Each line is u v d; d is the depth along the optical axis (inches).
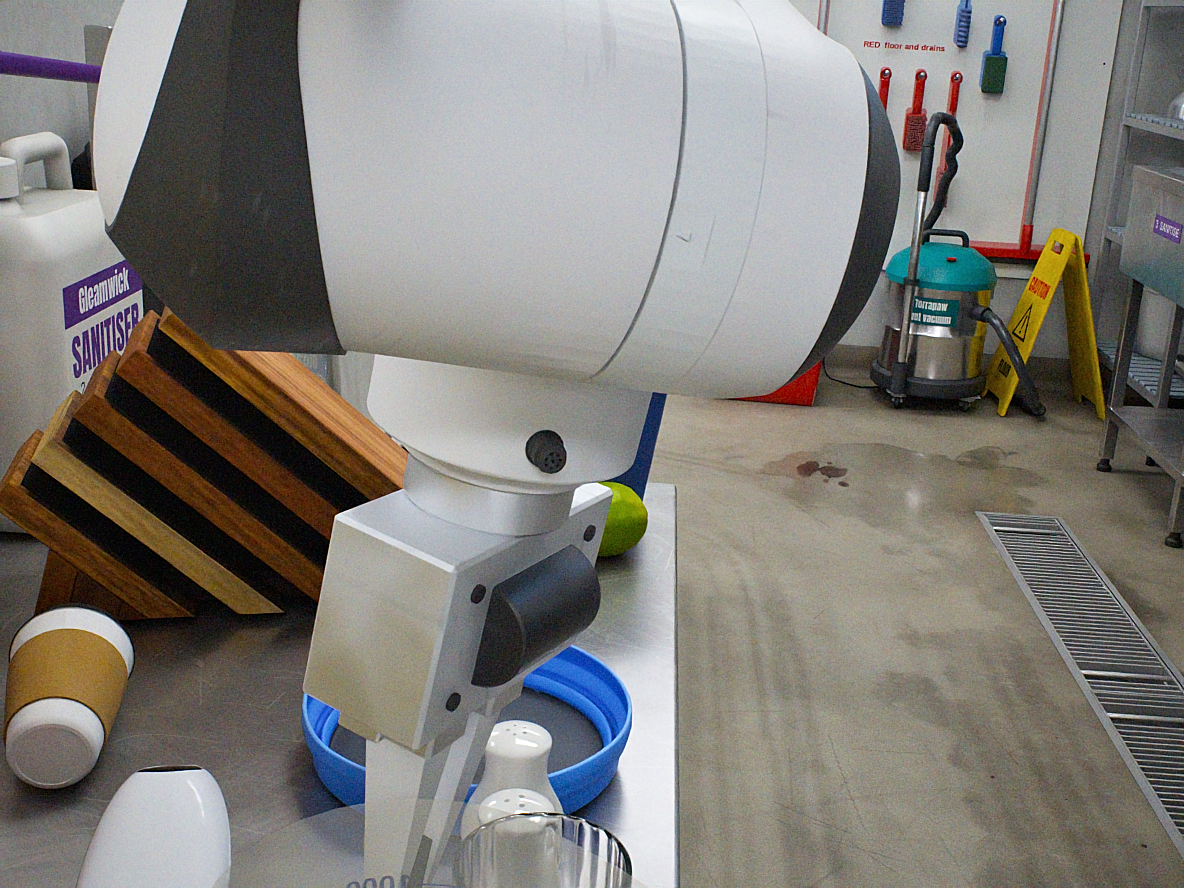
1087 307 178.76
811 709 102.74
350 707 16.80
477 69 10.63
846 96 11.93
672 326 11.85
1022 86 184.68
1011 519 144.48
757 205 11.46
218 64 9.80
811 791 91.91
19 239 37.54
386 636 16.32
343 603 16.53
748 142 11.40
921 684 107.53
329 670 16.84
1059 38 181.38
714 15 11.88
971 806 91.19
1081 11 181.45
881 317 195.58
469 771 19.49
